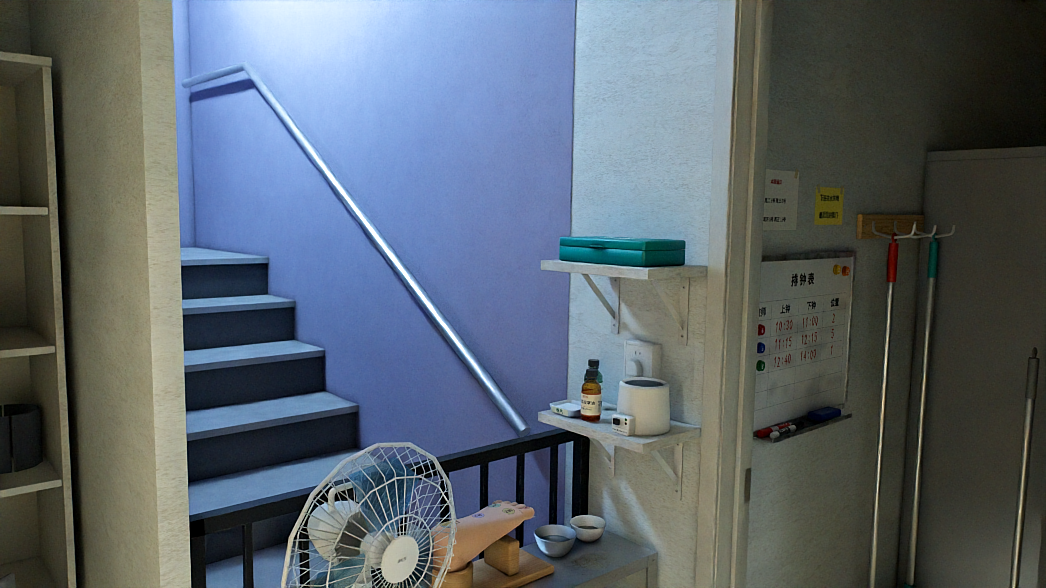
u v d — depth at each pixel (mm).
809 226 2012
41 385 1843
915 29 2309
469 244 2311
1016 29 2849
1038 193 2202
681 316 1720
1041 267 2207
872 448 2377
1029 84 2992
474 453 1728
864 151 2171
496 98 2174
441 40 2359
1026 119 3005
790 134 1913
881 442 2220
